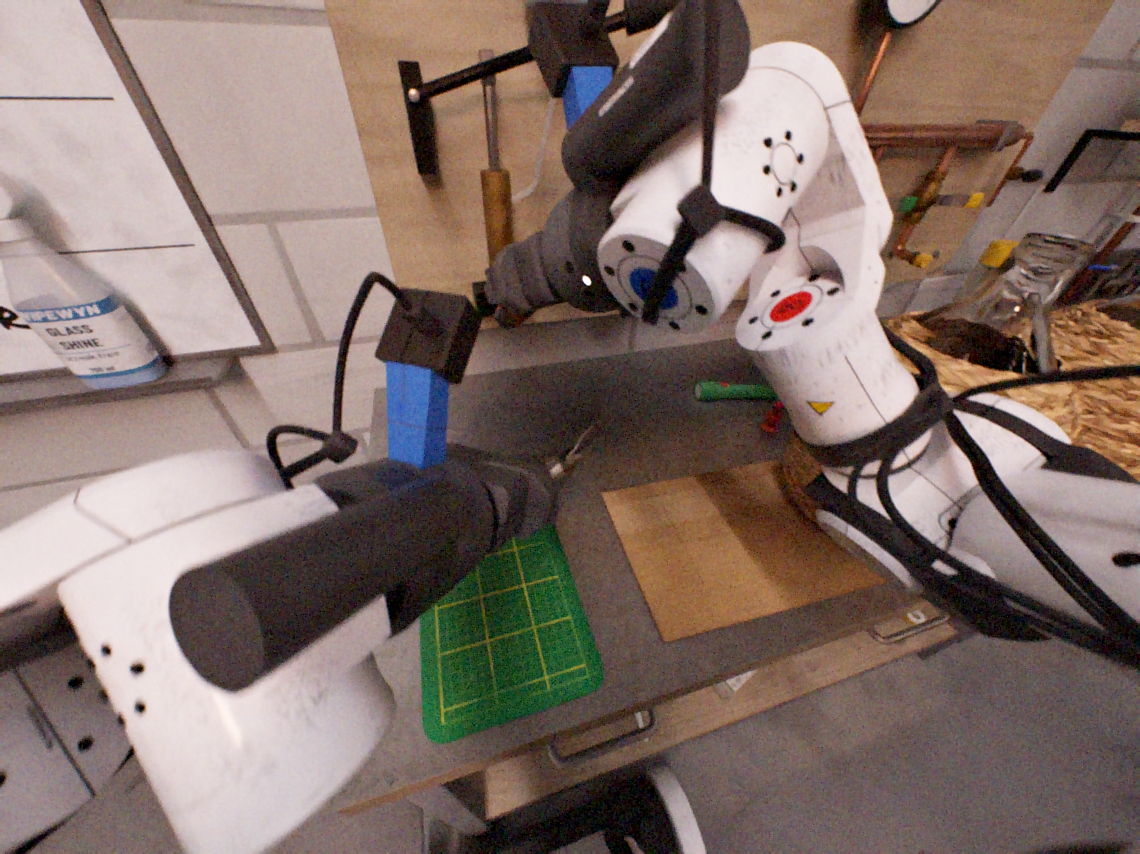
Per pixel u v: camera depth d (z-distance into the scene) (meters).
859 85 0.537
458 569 0.211
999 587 0.161
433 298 0.204
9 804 0.127
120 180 0.479
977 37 0.540
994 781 1.021
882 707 1.144
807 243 0.219
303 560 0.107
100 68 0.421
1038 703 1.156
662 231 0.153
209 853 0.110
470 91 0.428
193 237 0.532
